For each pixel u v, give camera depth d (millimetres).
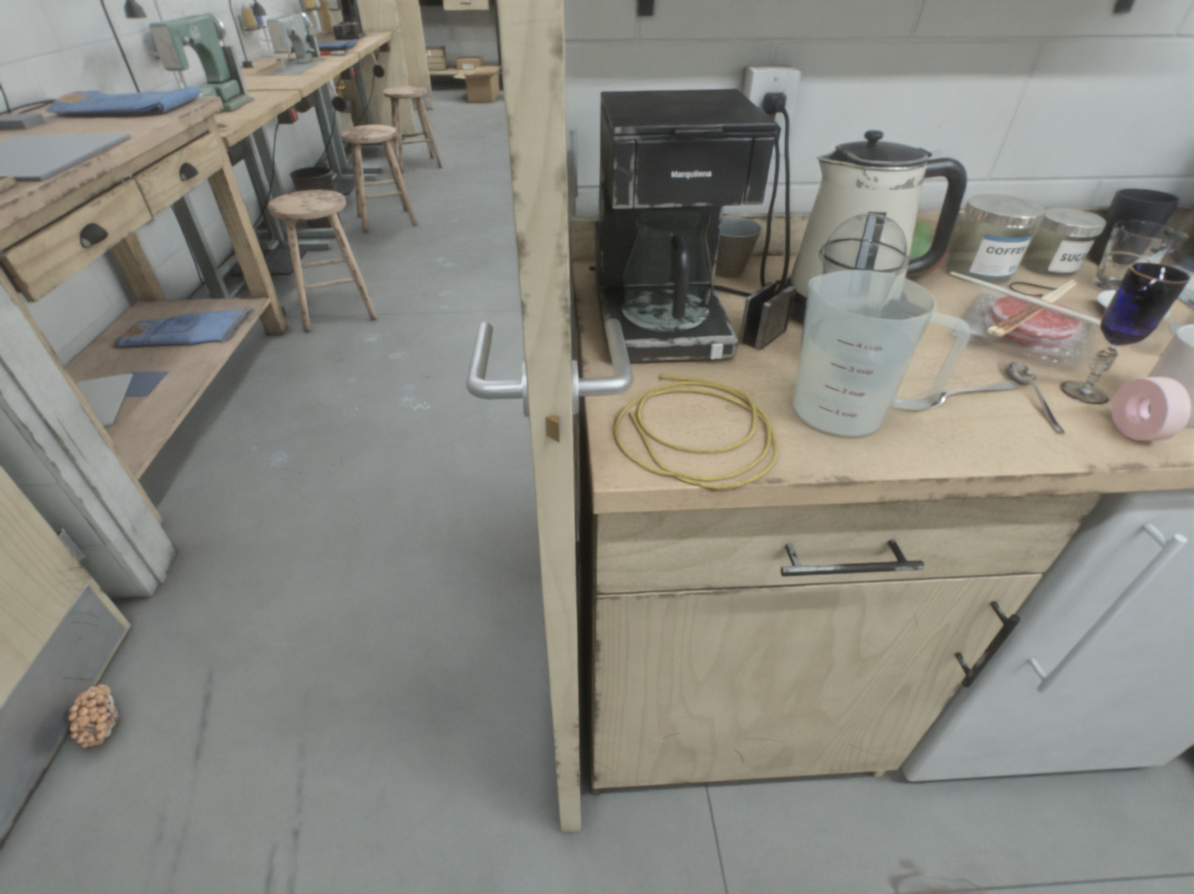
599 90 925
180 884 1124
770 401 748
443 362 2499
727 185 665
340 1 4345
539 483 591
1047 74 946
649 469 648
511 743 1320
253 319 2411
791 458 666
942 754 1141
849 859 1154
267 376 2420
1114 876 1133
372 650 1492
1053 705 1039
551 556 660
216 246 3204
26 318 1378
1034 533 757
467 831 1190
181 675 1442
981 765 1184
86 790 1248
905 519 727
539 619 1559
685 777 1164
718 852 1163
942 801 1231
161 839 1180
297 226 3669
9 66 2010
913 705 1030
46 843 1175
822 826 1197
